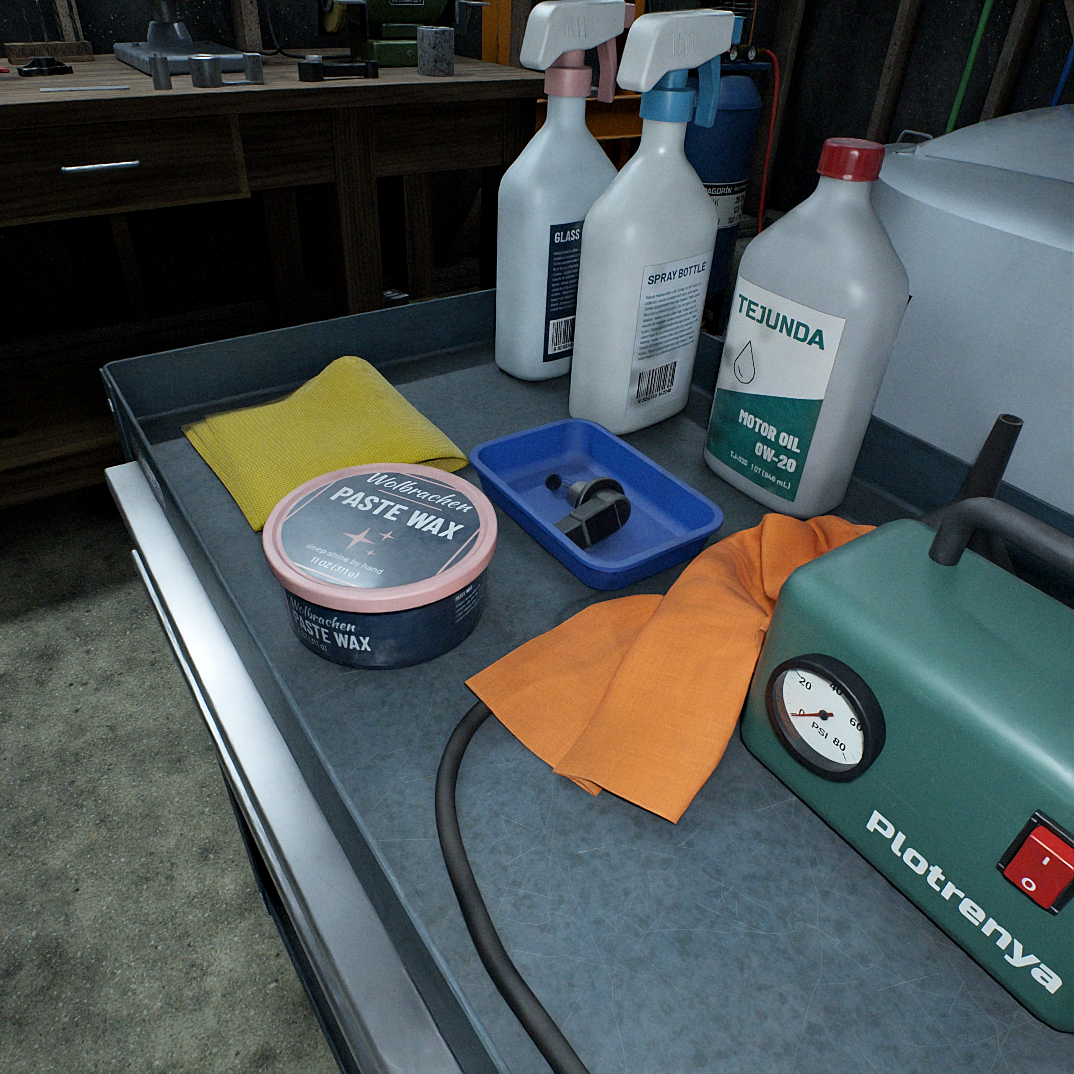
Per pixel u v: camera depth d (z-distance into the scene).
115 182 1.359
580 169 0.603
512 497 0.488
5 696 1.402
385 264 2.538
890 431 0.547
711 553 0.447
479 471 0.514
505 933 0.301
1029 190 0.702
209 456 0.559
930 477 0.533
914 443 0.535
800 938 0.304
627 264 0.532
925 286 0.673
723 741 0.356
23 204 1.299
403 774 0.357
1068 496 0.591
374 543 0.404
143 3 1.832
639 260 0.531
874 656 0.288
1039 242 0.597
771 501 0.535
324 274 2.439
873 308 0.443
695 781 0.345
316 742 0.308
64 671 1.457
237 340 0.614
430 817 0.340
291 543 0.401
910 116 2.814
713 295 2.715
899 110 2.840
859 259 0.441
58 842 1.182
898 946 0.303
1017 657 0.277
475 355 0.726
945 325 0.657
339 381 0.614
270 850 0.415
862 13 2.836
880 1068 0.268
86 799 1.244
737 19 0.509
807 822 0.346
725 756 0.373
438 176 2.484
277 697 0.343
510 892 0.314
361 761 0.361
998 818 0.263
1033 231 0.609
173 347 2.056
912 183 0.727
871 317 0.446
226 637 0.435
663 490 0.521
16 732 1.340
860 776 0.311
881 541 0.330
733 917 0.310
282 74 1.567
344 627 0.387
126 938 1.073
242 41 1.939
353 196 1.629
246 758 0.371
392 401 0.598
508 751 0.370
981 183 0.723
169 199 1.422
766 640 0.339
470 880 0.309
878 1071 0.267
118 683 1.441
